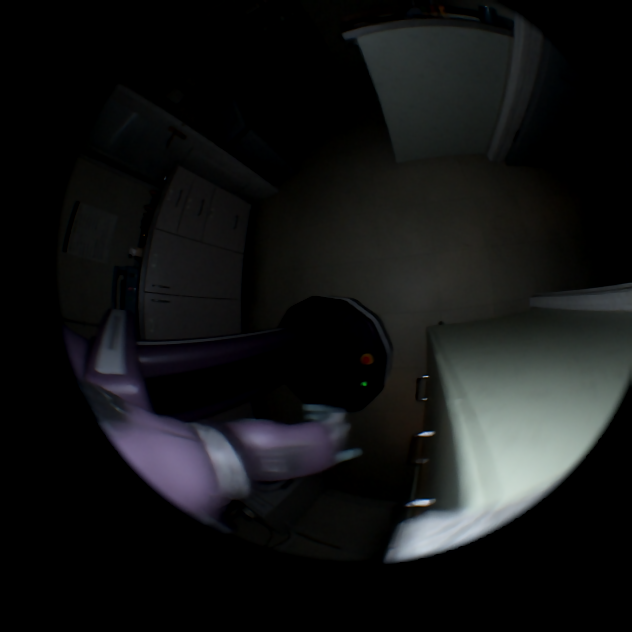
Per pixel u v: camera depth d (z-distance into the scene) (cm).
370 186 105.2
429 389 45.2
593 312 16.1
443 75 38.0
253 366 46.8
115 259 45.7
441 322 73.1
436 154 89.9
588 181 37.3
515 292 64.0
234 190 123.2
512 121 43.1
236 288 114.7
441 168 89.9
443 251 82.6
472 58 24.5
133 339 9.3
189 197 77.7
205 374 29.9
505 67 20.6
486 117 53.1
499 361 21.6
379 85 48.6
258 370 48.5
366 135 115.9
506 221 71.0
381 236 96.5
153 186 75.1
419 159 96.2
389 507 40.8
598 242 35.4
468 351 31.1
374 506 43.9
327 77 129.4
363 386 60.5
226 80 106.9
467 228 79.5
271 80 202.2
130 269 43.5
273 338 58.4
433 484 9.7
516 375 15.1
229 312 105.1
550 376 10.1
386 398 77.6
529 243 63.8
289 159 122.1
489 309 68.5
